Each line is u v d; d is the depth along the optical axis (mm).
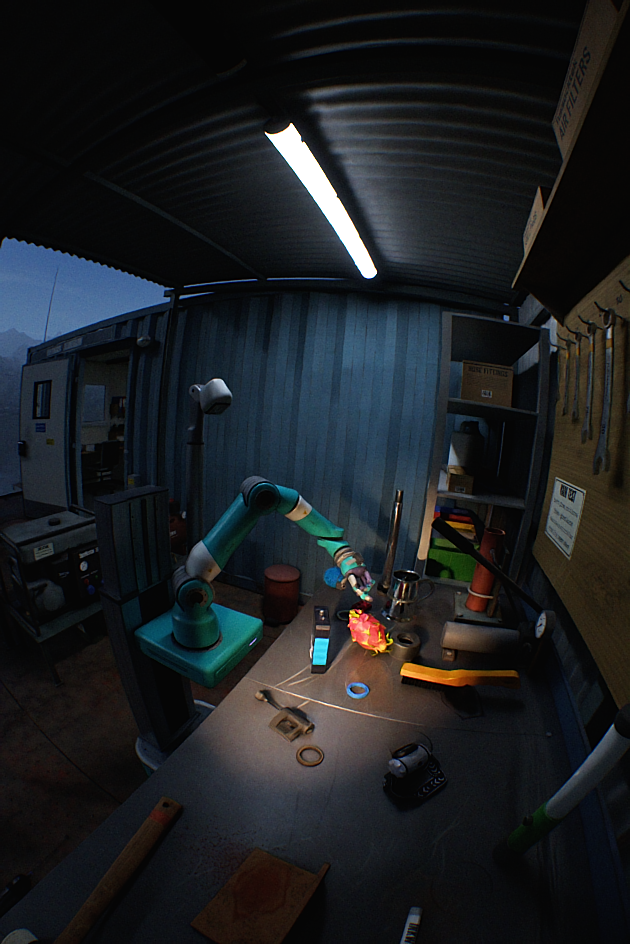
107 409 5504
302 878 226
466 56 226
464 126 499
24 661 1336
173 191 1022
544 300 771
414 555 2285
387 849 276
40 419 3202
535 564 1128
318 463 2436
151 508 891
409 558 2300
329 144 724
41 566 1492
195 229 1435
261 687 622
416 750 411
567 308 717
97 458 5484
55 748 901
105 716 1212
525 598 688
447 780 394
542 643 624
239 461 2618
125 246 1587
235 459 2610
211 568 806
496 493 1311
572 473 722
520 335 1096
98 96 352
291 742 486
